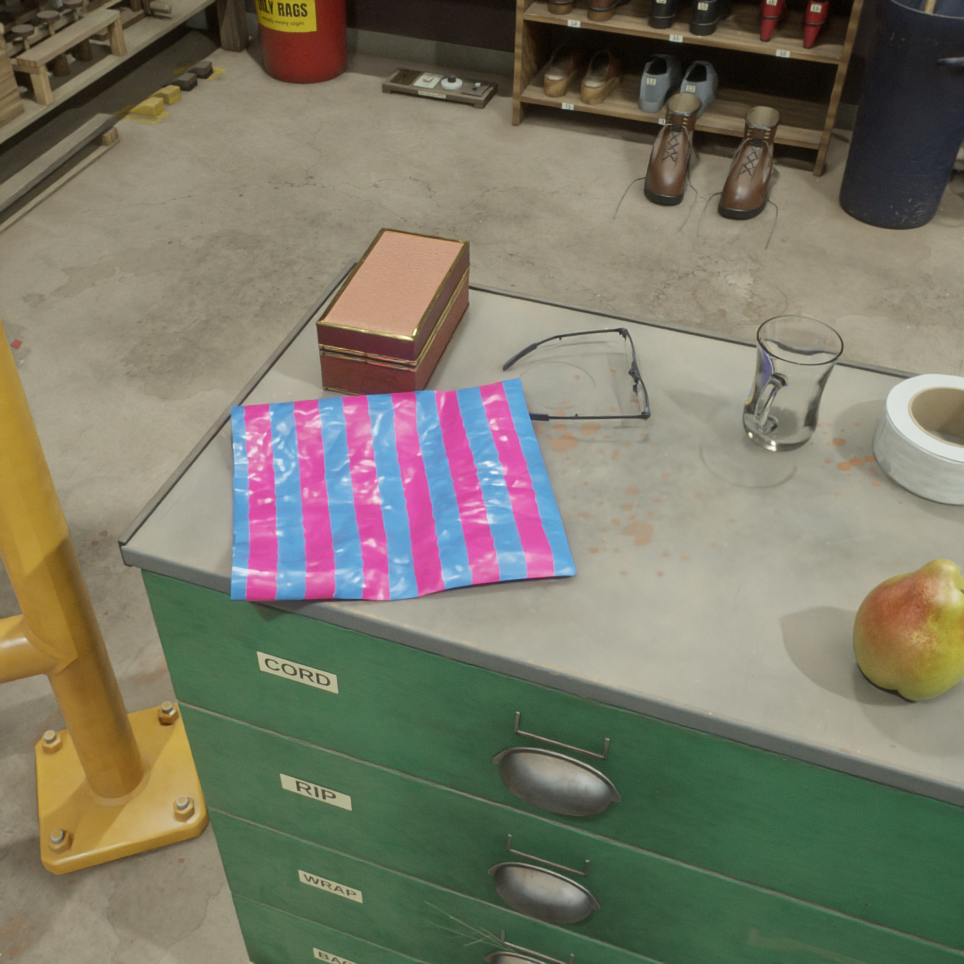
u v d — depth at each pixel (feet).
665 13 9.909
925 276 9.058
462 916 3.531
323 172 10.221
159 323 8.392
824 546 2.861
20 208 9.568
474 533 2.787
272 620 2.815
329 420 3.101
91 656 4.627
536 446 3.061
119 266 8.976
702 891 2.957
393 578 2.739
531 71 10.960
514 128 10.965
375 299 3.245
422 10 11.740
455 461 3.012
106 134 10.398
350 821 3.372
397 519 2.889
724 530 2.898
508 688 2.664
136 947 4.870
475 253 9.211
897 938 2.792
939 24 8.362
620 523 2.911
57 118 10.370
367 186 10.036
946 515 2.954
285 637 2.845
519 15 10.268
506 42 11.657
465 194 9.955
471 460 3.001
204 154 10.448
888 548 2.859
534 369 3.403
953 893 2.595
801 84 10.926
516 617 2.668
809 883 2.766
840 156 10.626
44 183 9.901
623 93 10.849
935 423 3.194
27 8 10.142
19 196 9.434
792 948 2.990
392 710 2.897
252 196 9.866
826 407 3.287
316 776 3.262
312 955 4.160
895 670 2.383
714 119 10.446
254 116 11.072
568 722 2.671
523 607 2.691
